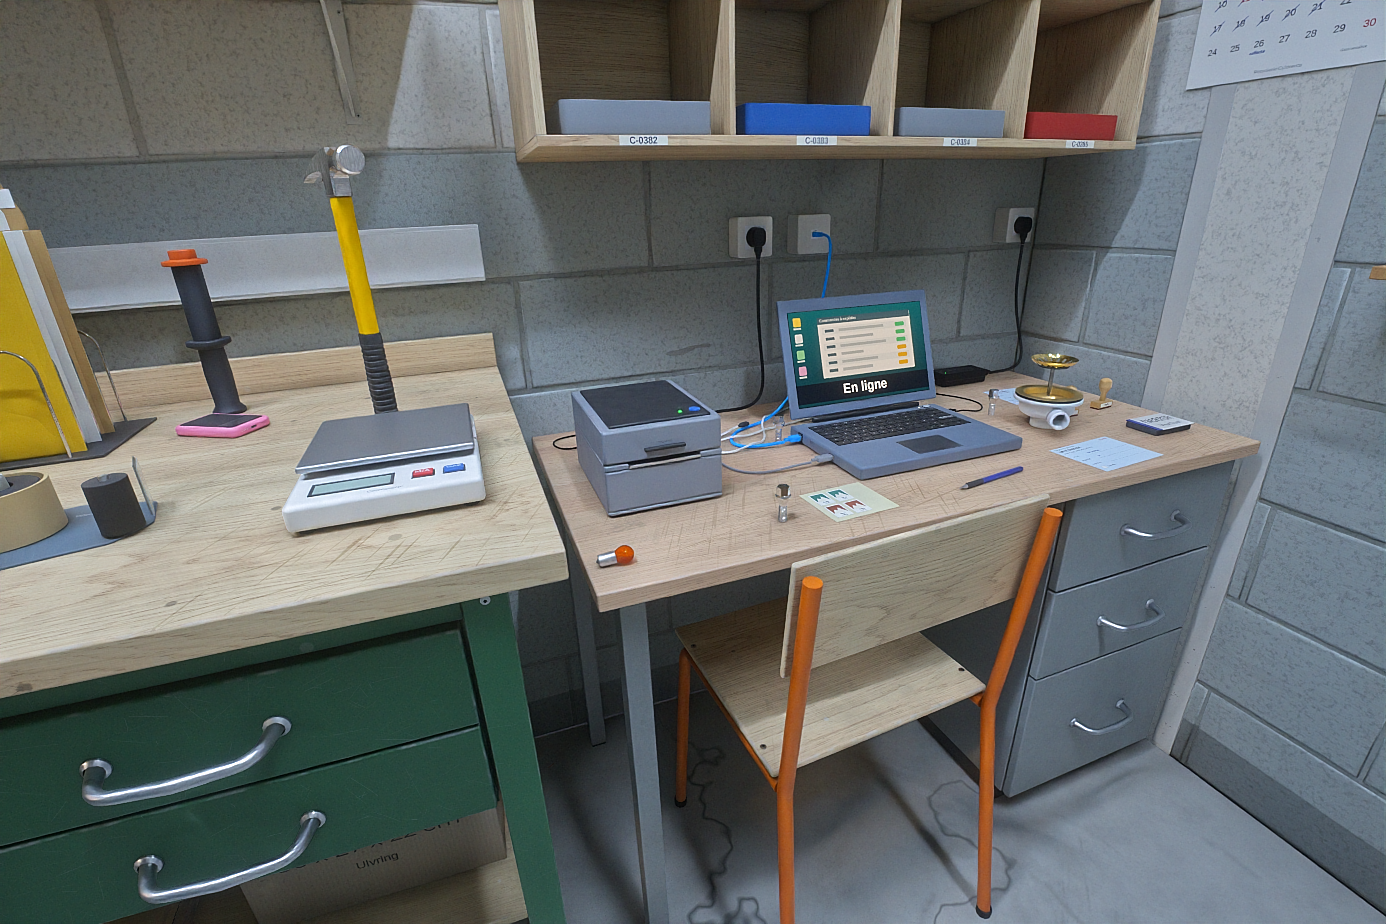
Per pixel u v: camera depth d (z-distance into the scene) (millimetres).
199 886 491
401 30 949
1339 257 968
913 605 798
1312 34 946
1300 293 1023
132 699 468
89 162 876
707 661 1056
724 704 968
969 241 1438
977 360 1568
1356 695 1034
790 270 1309
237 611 446
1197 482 1090
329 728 530
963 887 1126
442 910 937
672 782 1365
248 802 527
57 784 467
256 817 534
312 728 524
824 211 1291
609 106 854
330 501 548
